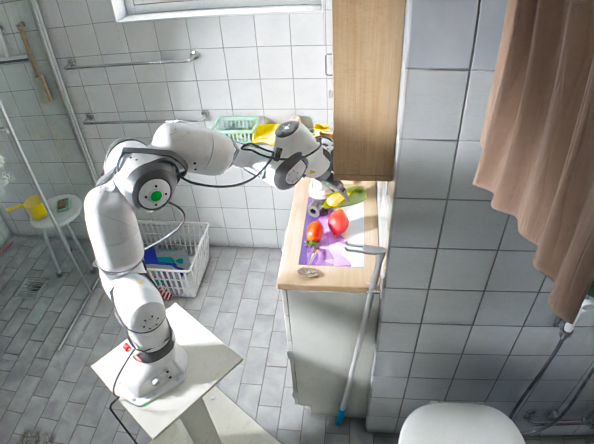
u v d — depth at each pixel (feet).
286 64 6.392
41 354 7.007
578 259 1.291
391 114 3.073
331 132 5.411
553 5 1.355
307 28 6.018
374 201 5.286
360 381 5.352
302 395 5.734
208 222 8.578
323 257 4.594
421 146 2.987
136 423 6.059
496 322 4.076
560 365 4.438
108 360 4.295
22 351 7.057
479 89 2.676
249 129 7.014
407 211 3.355
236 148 3.515
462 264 3.643
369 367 5.128
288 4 6.196
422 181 3.167
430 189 3.203
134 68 6.670
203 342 4.431
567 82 1.354
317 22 5.948
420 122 2.873
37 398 6.376
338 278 4.357
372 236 4.806
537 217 1.670
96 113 7.266
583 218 1.253
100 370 4.204
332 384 5.467
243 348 7.016
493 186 2.000
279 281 4.370
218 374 4.135
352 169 3.404
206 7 6.339
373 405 5.327
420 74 2.666
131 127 7.376
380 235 4.549
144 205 2.862
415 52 2.582
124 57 6.566
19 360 6.930
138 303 3.251
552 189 1.565
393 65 2.845
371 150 3.277
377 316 4.506
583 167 1.308
